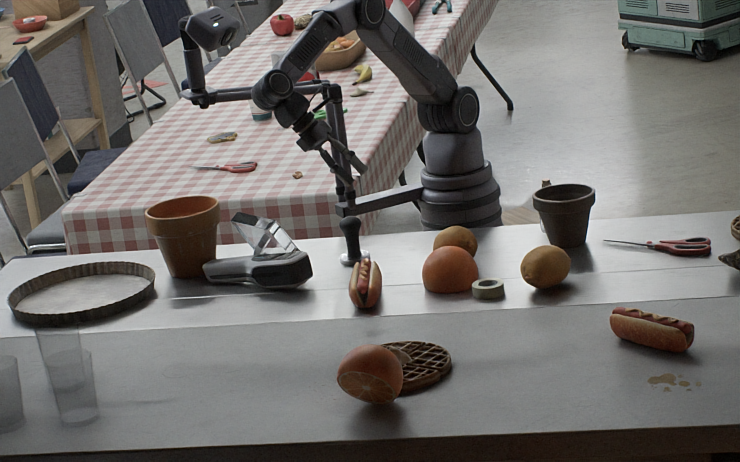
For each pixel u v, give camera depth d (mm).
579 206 3309
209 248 3474
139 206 4663
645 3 8547
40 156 5843
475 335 3010
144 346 3165
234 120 5393
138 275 3535
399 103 5325
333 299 3265
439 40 6066
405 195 3671
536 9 10003
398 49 3451
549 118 7813
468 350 2952
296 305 3261
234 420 2807
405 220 6723
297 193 4585
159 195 4734
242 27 9641
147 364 3082
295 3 7039
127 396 2957
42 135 6088
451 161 3630
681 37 8401
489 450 2642
